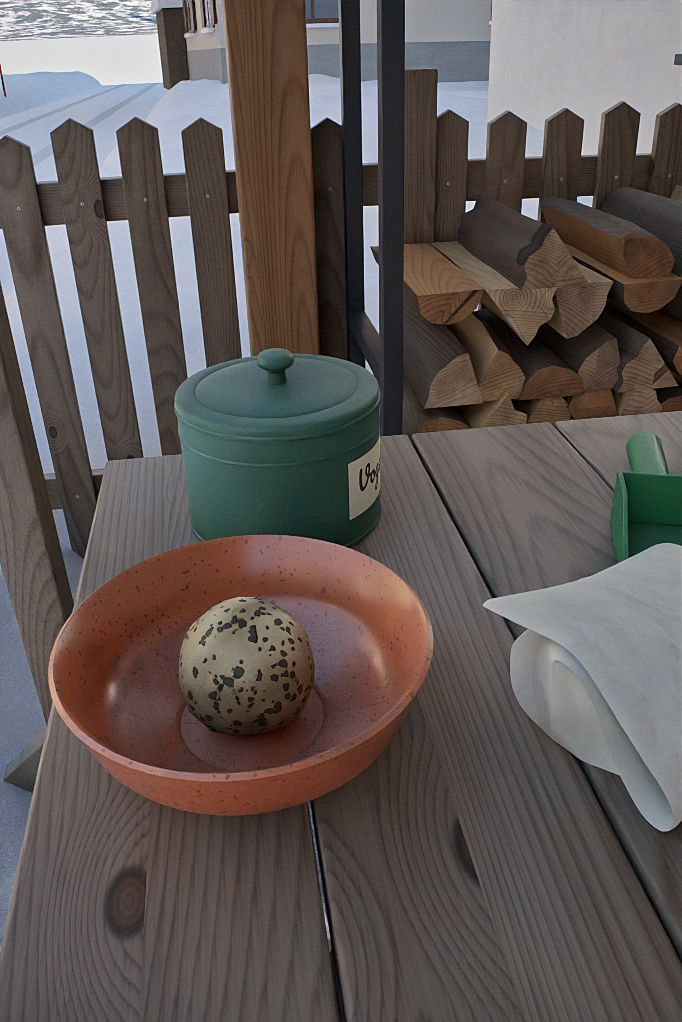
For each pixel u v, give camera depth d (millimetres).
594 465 554
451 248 1403
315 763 265
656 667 321
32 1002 247
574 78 3519
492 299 1175
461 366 1202
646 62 2918
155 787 272
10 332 877
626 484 470
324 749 323
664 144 1449
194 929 268
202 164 1354
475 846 294
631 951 256
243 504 441
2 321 849
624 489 447
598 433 596
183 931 267
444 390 1218
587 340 1269
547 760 328
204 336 1498
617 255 1209
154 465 569
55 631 1014
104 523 502
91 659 338
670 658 328
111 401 1532
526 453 570
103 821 307
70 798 317
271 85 1222
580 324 1219
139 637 366
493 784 318
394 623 352
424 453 575
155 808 312
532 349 1297
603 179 1464
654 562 403
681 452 566
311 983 251
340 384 460
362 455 451
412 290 1173
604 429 602
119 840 300
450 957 257
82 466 1587
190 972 255
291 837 299
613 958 255
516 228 1224
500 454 570
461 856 290
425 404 1224
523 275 1165
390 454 574
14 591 977
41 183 1348
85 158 1322
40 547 953
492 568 449
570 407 1274
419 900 275
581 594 365
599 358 1248
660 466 500
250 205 1304
